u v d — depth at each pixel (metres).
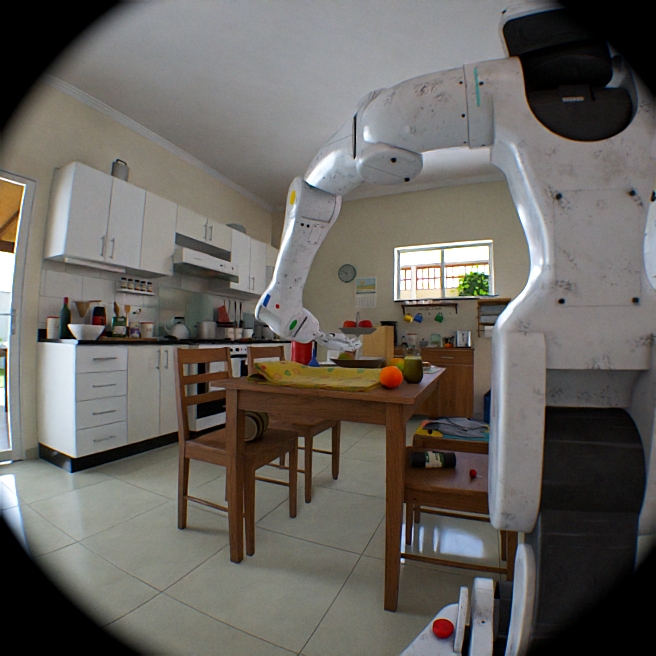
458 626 0.510
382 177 0.482
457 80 0.353
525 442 0.336
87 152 2.569
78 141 2.485
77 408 2.032
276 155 3.656
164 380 2.704
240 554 1.306
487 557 1.328
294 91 2.633
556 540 0.311
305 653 0.860
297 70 2.395
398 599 1.103
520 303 0.366
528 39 0.323
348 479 2.204
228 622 0.967
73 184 2.195
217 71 2.372
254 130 3.178
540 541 0.317
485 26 1.907
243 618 0.992
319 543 1.465
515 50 0.338
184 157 3.562
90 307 2.652
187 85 2.503
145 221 2.791
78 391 2.044
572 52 0.322
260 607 1.050
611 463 0.311
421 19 1.906
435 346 3.814
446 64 2.287
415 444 1.666
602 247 0.316
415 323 4.283
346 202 4.742
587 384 0.359
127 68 2.237
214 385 1.302
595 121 0.312
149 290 3.119
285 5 1.819
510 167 0.381
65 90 2.288
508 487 0.340
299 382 1.225
